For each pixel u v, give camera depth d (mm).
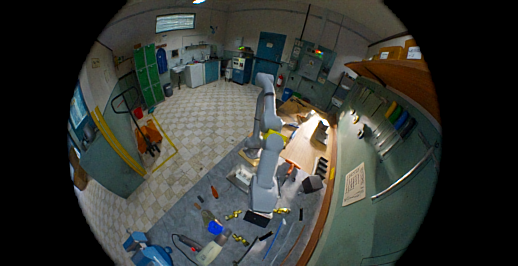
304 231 433
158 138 1553
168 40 1721
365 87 569
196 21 1909
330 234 306
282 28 2186
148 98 2013
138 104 2032
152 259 118
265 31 2482
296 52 2426
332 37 1642
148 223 721
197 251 273
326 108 2930
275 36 2466
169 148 1589
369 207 210
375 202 194
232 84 3768
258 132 594
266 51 2945
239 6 2069
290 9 1619
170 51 2028
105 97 412
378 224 122
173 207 411
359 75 768
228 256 313
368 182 290
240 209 492
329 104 2803
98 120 280
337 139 946
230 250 337
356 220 232
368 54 567
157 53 1672
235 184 542
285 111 1205
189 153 1619
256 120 559
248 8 2049
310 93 3035
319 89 2794
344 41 1511
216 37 2964
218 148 1795
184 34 1982
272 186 331
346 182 457
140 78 1509
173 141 1703
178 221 371
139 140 1197
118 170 630
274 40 2572
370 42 993
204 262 232
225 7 2109
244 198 536
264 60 3189
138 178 972
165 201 1029
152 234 261
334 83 2414
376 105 403
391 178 169
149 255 124
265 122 370
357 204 284
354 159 489
